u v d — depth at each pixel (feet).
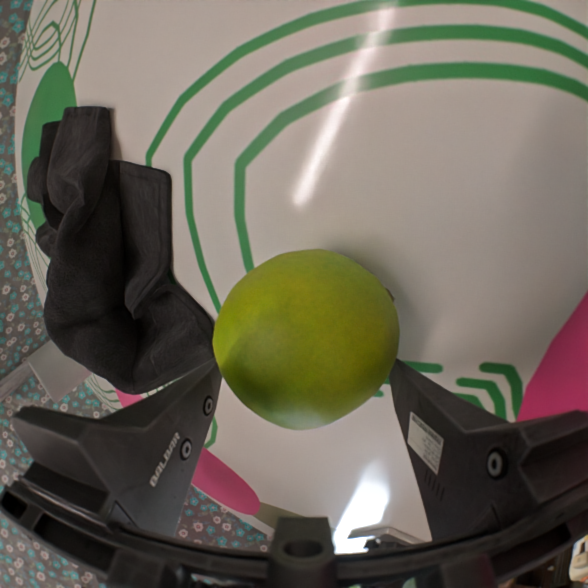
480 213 0.319
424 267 0.388
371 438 0.606
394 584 0.666
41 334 1.785
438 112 0.285
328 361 0.293
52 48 0.501
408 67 0.271
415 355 0.459
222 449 1.039
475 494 0.182
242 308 0.319
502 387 0.404
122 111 0.497
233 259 0.542
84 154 0.522
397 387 0.362
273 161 0.416
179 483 0.268
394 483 0.660
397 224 0.379
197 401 0.322
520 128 0.243
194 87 0.405
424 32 0.237
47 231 0.818
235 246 0.525
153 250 0.623
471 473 0.194
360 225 0.404
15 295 1.398
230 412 0.836
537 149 0.244
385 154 0.342
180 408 0.284
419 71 0.268
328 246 0.443
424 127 0.303
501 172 0.282
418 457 0.292
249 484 1.133
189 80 0.402
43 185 0.598
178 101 0.431
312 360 0.291
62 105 0.589
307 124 0.366
